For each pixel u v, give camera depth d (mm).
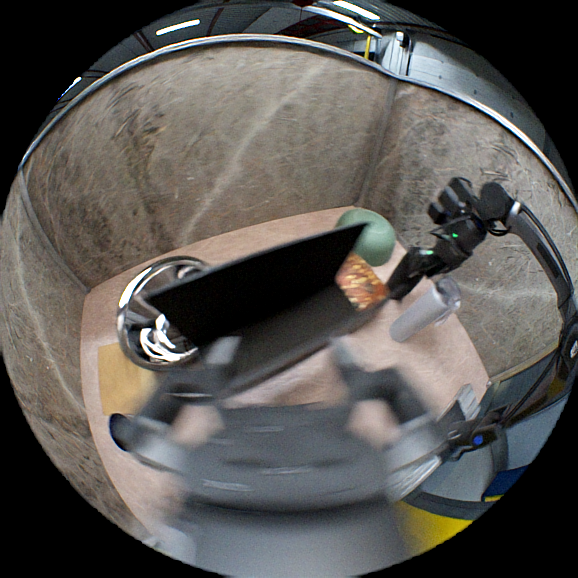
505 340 306
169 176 382
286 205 661
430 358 424
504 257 288
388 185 620
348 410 60
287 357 121
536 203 120
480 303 403
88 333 359
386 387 86
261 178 529
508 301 294
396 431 66
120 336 285
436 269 374
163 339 406
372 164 621
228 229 630
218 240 614
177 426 66
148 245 504
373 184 687
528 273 209
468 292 445
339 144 521
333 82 315
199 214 528
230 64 198
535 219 77
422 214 535
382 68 255
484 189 155
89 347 335
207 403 61
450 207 240
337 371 115
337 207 779
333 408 62
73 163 149
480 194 166
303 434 55
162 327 423
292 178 575
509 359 281
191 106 259
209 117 308
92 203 278
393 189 607
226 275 134
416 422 51
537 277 176
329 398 369
